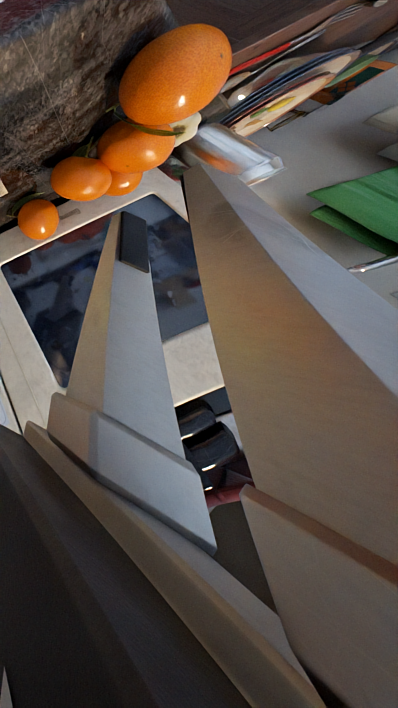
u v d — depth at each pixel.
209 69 0.147
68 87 0.176
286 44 0.444
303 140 0.687
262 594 0.331
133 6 0.145
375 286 0.537
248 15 0.457
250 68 0.478
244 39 0.421
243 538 0.372
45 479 0.060
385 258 0.493
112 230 0.111
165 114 0.165
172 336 0.276
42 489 0.053
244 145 0.323
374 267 0.489
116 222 0.112
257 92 0.504
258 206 0.068
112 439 0.062
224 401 0.270
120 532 0.051
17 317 0.311
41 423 0.264
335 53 0.444
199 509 0.060
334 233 0.584
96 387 0.070
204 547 0.058
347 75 0.592
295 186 0.640
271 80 0.463
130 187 0.282
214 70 0.148
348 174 0.632
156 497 0.059
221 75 0.152
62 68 0.159
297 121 0.713
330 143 0.671
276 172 0.307
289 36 0.440
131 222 0.109
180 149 0.365
